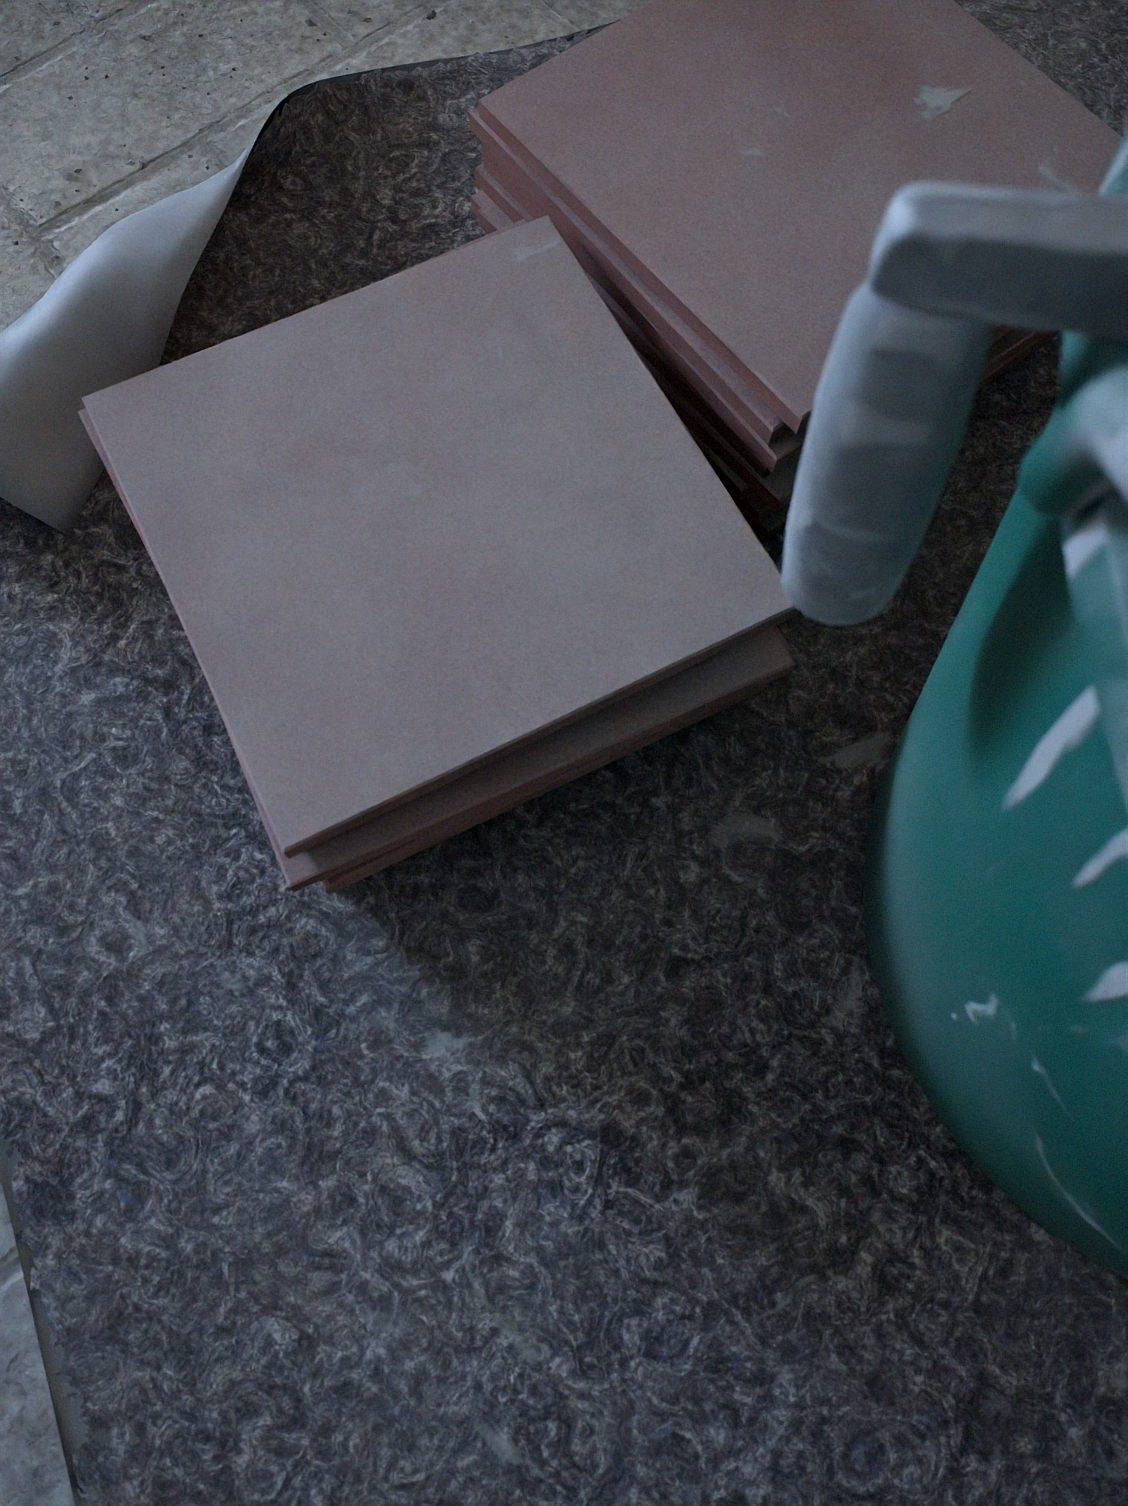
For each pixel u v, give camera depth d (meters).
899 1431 0.456
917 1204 0.485
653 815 0.542
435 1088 0.498
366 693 0.446
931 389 0.212
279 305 0.640
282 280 0.645
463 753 0.438
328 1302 0.469
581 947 0.520
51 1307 0.469
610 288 0.538
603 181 0.521
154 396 0.492
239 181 0.651
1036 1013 0.300
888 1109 0.498
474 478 0.480
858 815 0.544
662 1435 0.454
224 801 0.542
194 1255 0.474
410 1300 0.470
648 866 0.534
